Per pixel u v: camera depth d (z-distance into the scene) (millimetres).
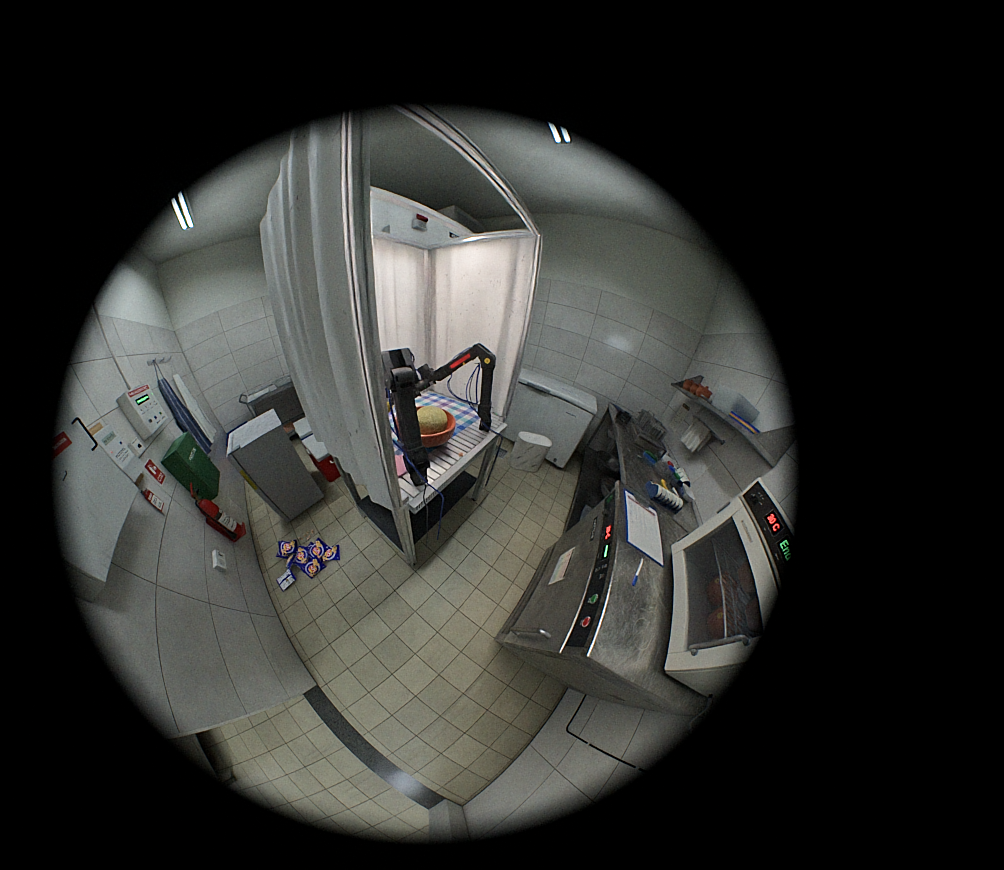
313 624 864
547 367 1869
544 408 1647
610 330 1056
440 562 1230
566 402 1436
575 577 529
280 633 726
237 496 1383
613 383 1351
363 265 154
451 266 631
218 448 1357
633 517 439
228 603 523
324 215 81
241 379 1602
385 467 444
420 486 662
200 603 353
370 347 245
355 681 640
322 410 503
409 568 1199
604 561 412
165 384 515
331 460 1635
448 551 1288
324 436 708
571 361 1601
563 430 1608
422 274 729
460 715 501
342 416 443
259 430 973
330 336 239
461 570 1184
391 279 643
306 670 624
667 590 228
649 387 1029
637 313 725
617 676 143
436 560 1241
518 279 513
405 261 609
